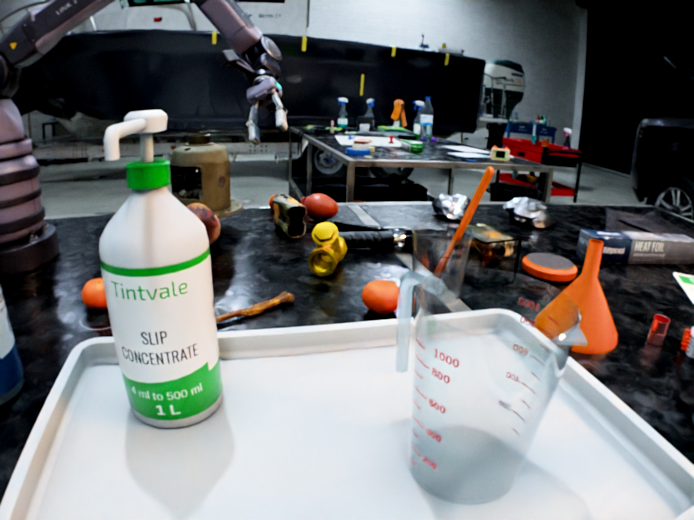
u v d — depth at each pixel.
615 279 0.727
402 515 0.279
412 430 0.301
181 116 5.067
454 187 5.998
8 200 0.609
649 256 0.809
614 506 0.268
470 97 5.814
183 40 4.627
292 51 5.002
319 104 5.389
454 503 0.289
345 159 2.042
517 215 1.046
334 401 0.403
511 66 6.780
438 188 5.859
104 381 0.399
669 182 3.532
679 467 0.271
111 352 0.432
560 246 0.900
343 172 5.781
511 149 4.099
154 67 4.733
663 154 3.535
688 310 0.603
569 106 10.558
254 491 0.294
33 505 0.239
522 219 1.040
